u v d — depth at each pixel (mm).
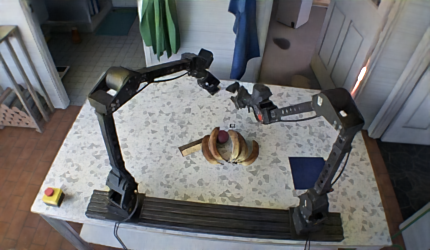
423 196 2037
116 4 3980
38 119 2291
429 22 1628
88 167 1236
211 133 1305
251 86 1660
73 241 1383
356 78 2195
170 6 1545
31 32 1886
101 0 3927
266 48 3345
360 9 2025
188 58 1019
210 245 1538
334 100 702
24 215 1808
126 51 3189
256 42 1878
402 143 2420
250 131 1423
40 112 2325
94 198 1093
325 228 1047
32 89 2128
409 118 2178
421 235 1610
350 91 2308
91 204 1074
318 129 1453
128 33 3471
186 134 1392
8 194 1905
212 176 1238
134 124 1422
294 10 3553
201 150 1331
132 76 728
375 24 1849
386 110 2186
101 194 1115
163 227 1055
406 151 2356
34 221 1787
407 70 1908
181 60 1007
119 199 1012
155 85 1631
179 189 1188
